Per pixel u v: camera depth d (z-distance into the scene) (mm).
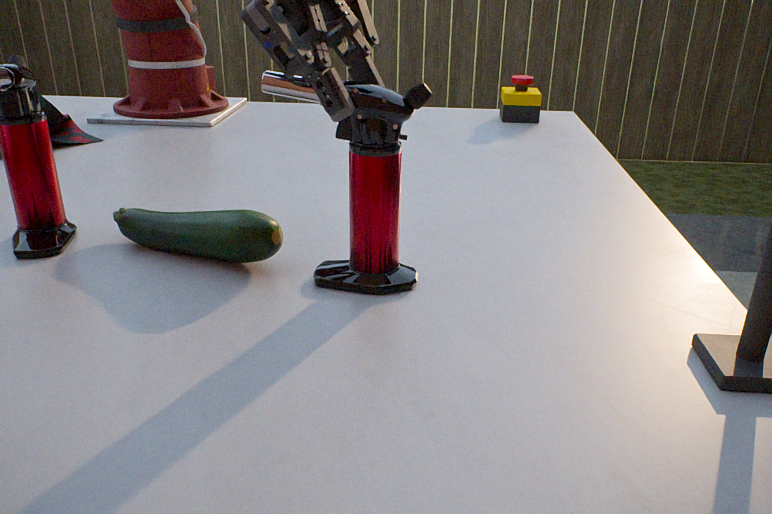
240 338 506
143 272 611
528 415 425
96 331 513
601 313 552
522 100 1198
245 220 597
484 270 626
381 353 490
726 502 358
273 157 976
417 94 523
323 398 438
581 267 635
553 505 354
